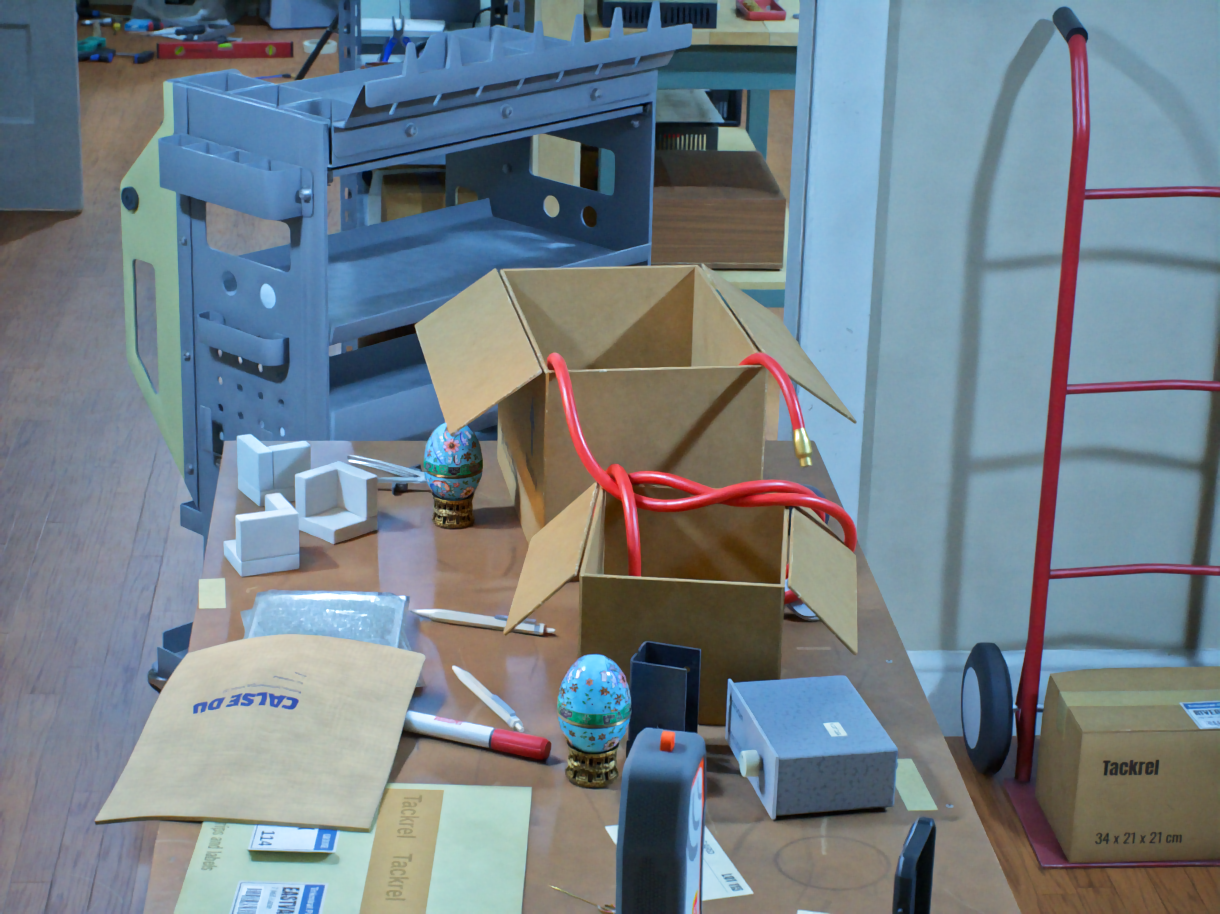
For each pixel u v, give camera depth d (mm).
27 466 5235
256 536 2514
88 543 4869
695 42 5616
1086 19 3843
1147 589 4162
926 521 4095
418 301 3863
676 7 5608
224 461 2816
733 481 2524
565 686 2116
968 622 4159
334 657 2262
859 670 2360
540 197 4233
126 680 4324
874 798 2101
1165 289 3993
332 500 2647
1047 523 3891
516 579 2535
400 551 2593
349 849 2026
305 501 2621
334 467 2644
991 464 4070
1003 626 4166
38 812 3893
